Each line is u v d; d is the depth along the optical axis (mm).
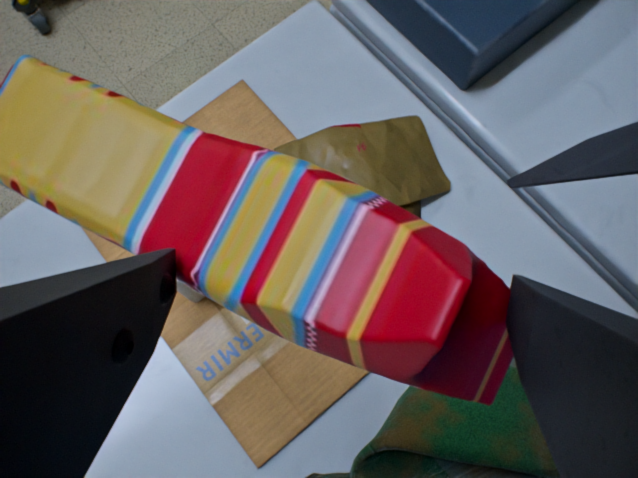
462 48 400
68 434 79
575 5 461
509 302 112
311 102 440
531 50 449
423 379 100
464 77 422
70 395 79
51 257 406
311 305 95
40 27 1531
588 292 388
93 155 131
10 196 1425
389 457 320
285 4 1586
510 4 403
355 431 364
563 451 88
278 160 109
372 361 95
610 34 452
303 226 99
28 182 133
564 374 88
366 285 94
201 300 389
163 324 108
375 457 317
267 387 370
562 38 452
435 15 403
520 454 283
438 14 402
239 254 105
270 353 377
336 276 96
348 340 93
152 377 378
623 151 82
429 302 84
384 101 438
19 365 67
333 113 436
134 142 130
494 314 110
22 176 133
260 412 365
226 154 118
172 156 128
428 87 448
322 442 362
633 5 460
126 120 131
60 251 407
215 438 365
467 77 419
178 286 341
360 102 438
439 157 422
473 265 101
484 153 446
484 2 404
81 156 131
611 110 431
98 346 84
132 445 365
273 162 109
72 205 130
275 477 357
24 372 68
